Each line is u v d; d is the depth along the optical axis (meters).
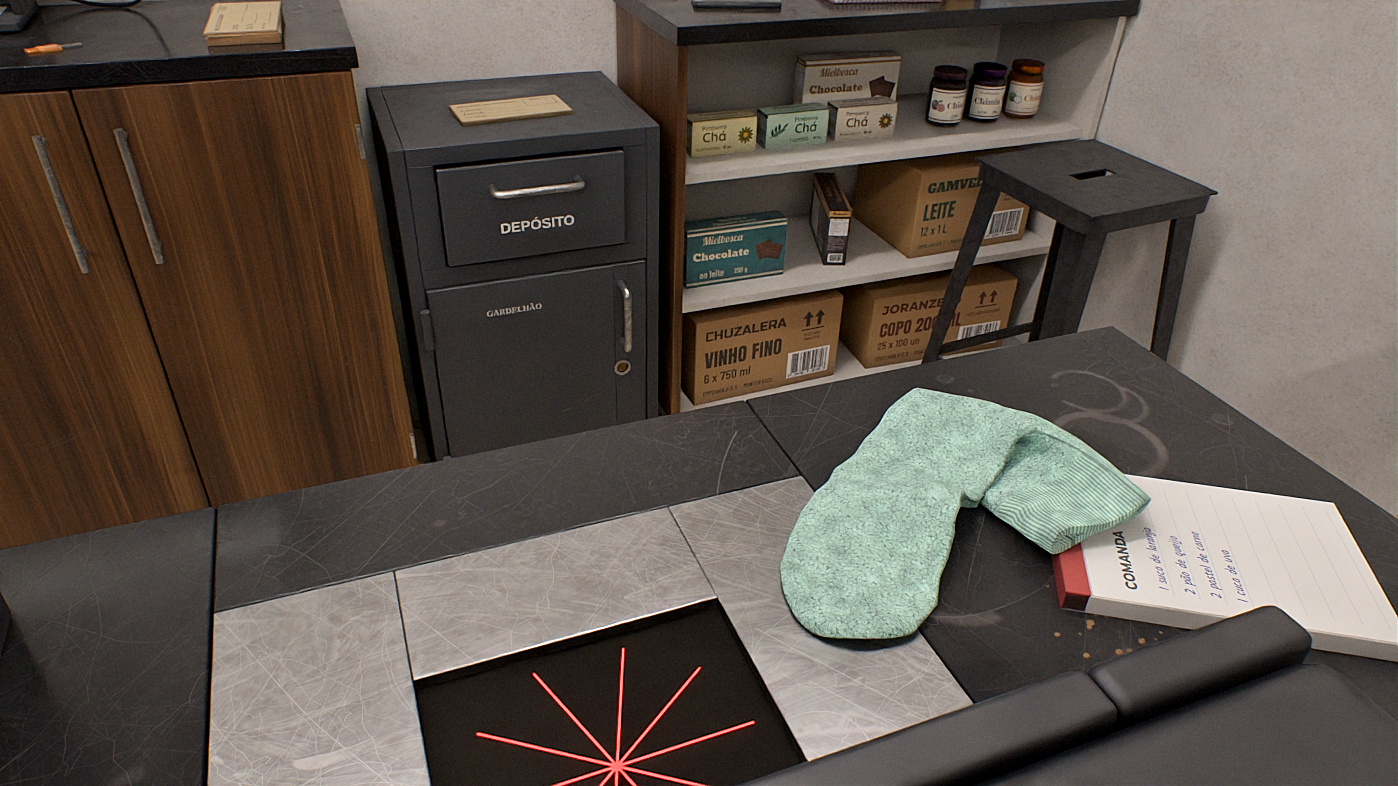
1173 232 1.646
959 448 0.523
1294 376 1.631
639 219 1.651
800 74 1.888
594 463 0.527
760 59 1.940
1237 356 1.730
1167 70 1.759
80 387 1.429
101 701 0.387
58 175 1.269
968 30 2.087
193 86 1.273
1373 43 1.411
